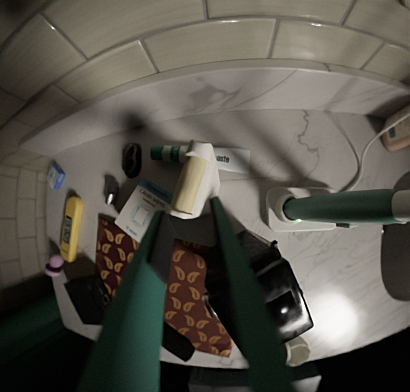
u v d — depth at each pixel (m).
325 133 0.208
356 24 0.067
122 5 0.071
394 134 0.155
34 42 0.070
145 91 0.174
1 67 0.072
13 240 0.326
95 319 0.225
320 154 0.209
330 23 0.079
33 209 0.413
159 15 0.089
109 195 0.244
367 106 0.168
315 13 0.073
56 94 0.152
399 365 0.558
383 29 0.057
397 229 0.299
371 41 0.077
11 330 0.182
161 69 0.158
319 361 0.863
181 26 0.104
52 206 0.292
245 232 0.202
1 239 0.285
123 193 0.258
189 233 0.236
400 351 0.653
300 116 0.216
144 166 0.254
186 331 0.226
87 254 0.267
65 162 0.291
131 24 0.092
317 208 0.114
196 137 0.242
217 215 0.057
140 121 0.244
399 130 0.143
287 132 0.219
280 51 0.129
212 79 0.163
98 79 0.152
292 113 0.219
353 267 0.190
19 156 0.286
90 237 0.267
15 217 0.342
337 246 0.198
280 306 0.084
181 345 0.201
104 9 0.070
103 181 0.267
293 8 0.075
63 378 0.324
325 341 0.186
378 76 0.113
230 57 0.145
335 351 0.180
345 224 0.088
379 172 0.187
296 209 0.154
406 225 0.288
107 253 0.256
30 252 0.382
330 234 0.201
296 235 0.210
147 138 0.256
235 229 0.225
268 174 0.222
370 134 0.192
